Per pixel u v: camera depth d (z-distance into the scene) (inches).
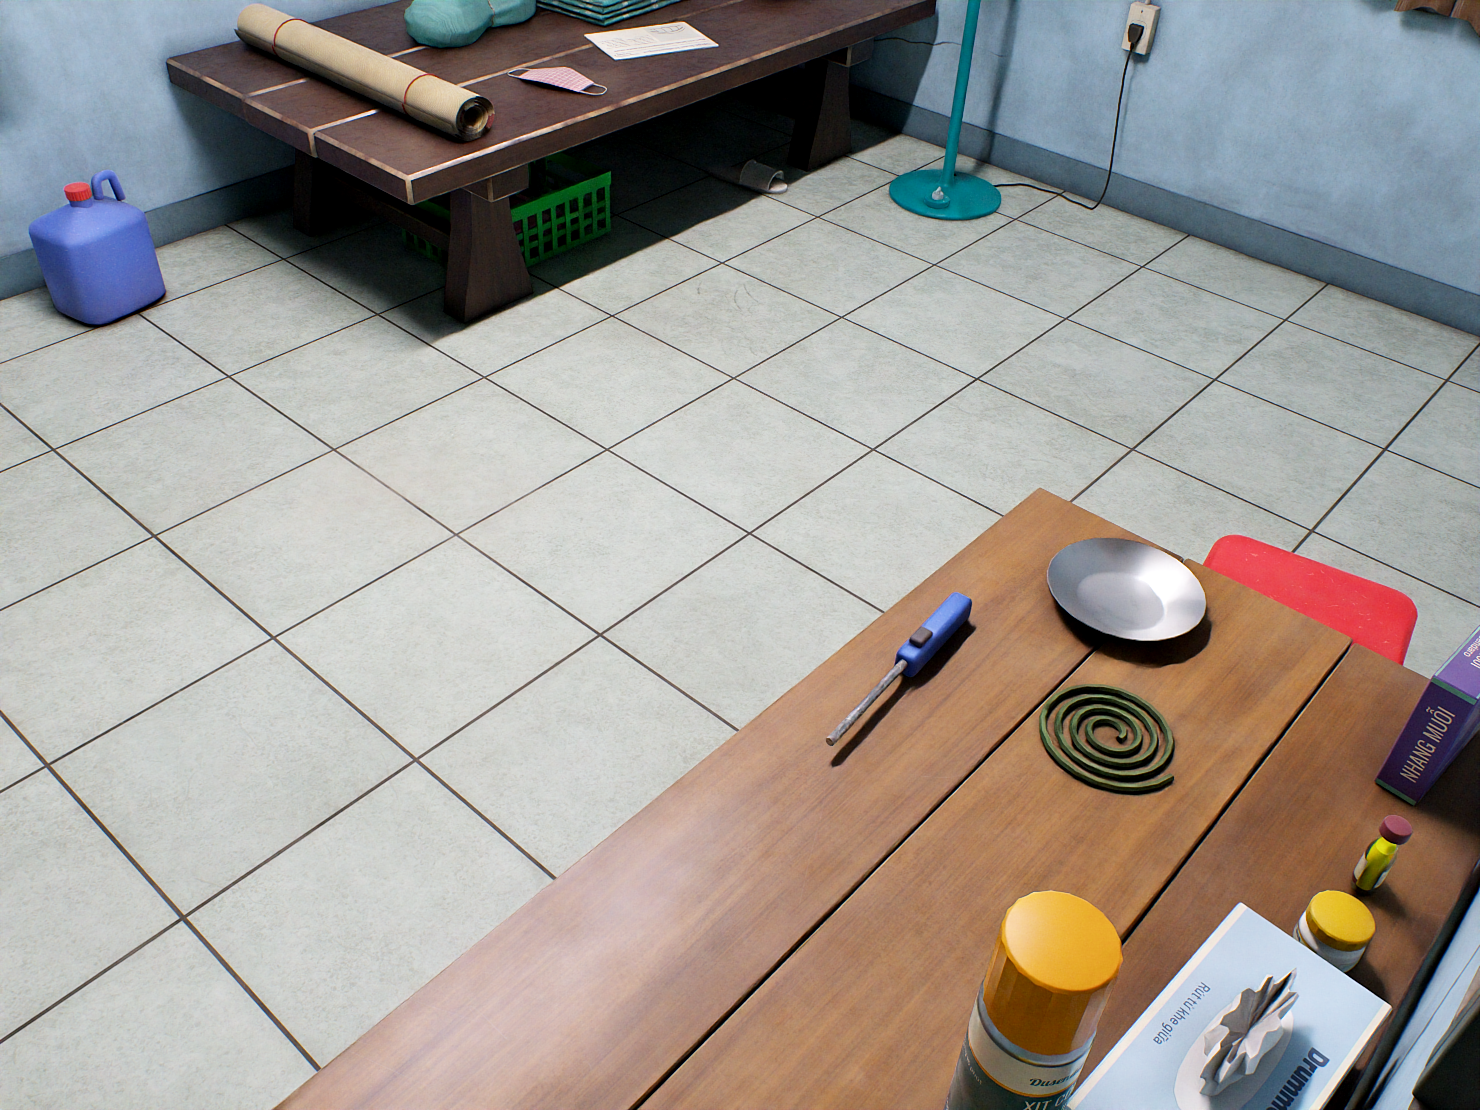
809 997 35.35
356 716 81.61
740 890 38.02
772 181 146.06
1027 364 118.09
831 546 96.57
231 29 125.15
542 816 76.02
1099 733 43.37
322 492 99.43
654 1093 33.11
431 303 122.83
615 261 130.86
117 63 118.51
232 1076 63.04
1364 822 40.87
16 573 90.93
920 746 42.67
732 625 89.44
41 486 98.74
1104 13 135.64
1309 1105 30.37
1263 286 131.76
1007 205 144.76
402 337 117.78
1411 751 40.57
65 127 117.64
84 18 114.58
